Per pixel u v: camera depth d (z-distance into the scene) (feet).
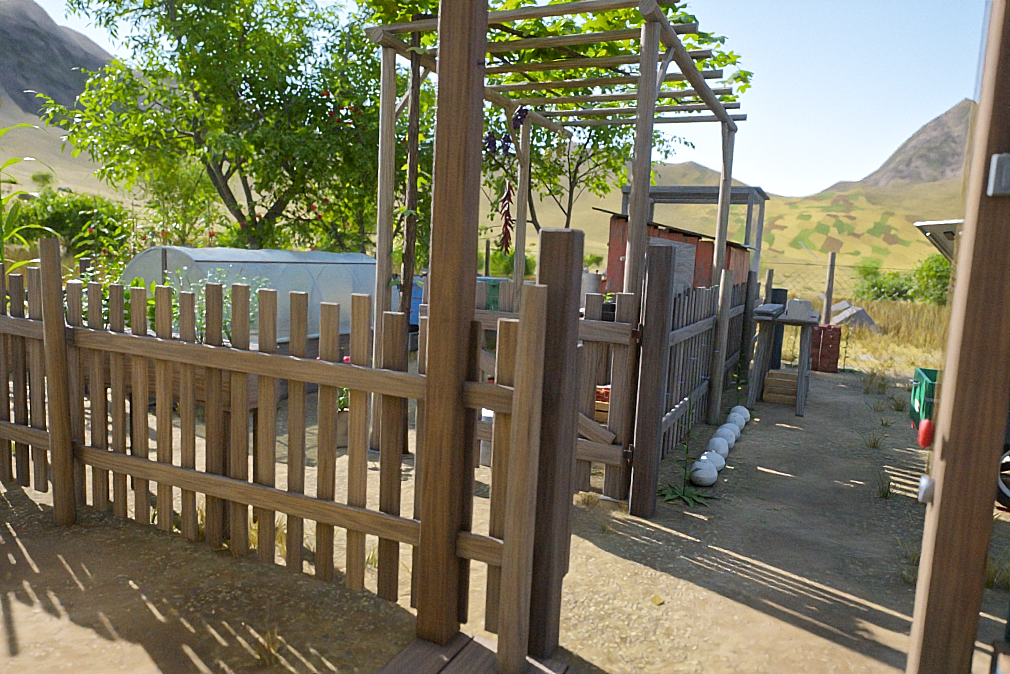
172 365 8.595
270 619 6.756
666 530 9.499
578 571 8.124
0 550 7.919
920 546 9.387
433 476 6.306
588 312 9.953
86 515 9.021
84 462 8.764
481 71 5.997
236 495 7.635
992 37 4.350
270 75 34.391
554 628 6.396
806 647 6.738
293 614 6.868
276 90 34.726
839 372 25.095
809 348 19.927
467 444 6.398
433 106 40.905
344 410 12.929
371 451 12.440
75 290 8.691
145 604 6.915
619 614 7.186
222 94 30.479
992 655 4.538
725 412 17.189
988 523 4.471
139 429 8.388
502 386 6.133
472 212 6.096
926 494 4.677
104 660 5.974
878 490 11.712
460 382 6.200
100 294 8.538
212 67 28.977
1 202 18.135
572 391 6.208
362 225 32.968
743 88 16.679
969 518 4.514
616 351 9.805
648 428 9.786
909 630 7.158
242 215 34.173
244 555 7.794
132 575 7.491
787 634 6.959
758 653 6.591
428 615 6.464
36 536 8.328
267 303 7.317
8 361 9.548
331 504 7.058
